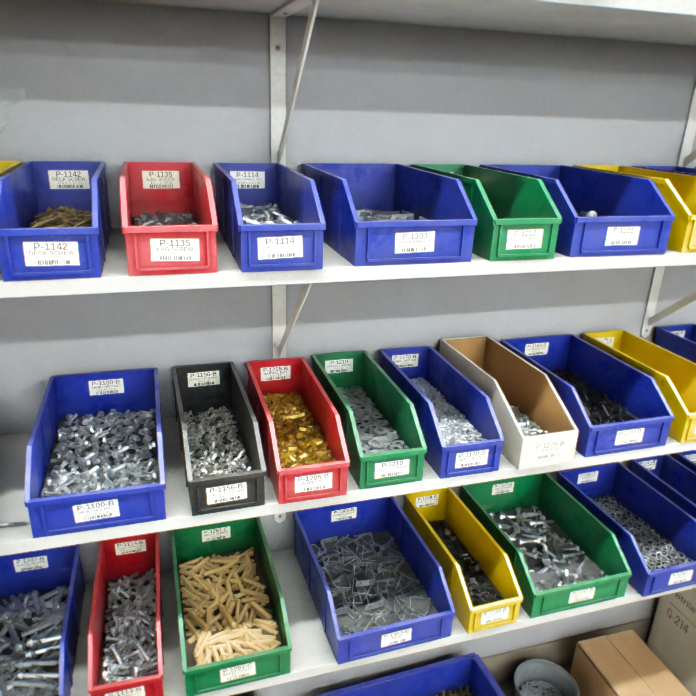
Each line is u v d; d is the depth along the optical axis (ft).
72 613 3.374
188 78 3.052
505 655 5.314
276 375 3.695
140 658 3.313
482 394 3.311
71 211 2.947
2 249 2.190
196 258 2.397
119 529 2.720
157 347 3.488
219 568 3.892
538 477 4.650
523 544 4.313
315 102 3.265
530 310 4.134
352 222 2.589
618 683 4.840
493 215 2.719
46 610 3.601
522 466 3.241
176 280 2.406
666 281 4.382
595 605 3.874
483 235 2.813
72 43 2.862
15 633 3.378
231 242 2.721
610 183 3.364
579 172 3.602
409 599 3.785
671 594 5.444
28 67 2.846
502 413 3.344
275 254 2.466
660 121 3.908
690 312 4.552
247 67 3.111
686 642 5.323
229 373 3.622
